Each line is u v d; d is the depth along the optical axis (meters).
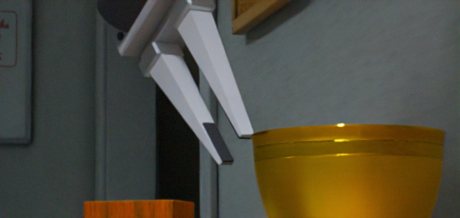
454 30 0.805
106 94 2.545
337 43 1.047
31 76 2.727
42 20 2.761
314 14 1.115
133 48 0.789
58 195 2.725
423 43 0.857
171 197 2.787
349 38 1.016
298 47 1.164
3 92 2.711
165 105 2.808
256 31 1.325
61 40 2.766
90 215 0.591
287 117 1.197
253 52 1.336
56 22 2.768
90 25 2.787
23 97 2.720
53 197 2.722
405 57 0.891
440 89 0.826
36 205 2.711
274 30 1.251
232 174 1.423
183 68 0.780
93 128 2.761
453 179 0.802
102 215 0.589
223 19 1.485
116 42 0.794
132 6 0.769
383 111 0.933
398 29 0.905
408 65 0.884
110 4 0.774
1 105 2.707
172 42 0.793
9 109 2.710
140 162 2.534
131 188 2.523
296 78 1.169
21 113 2.715
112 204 0.588
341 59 1.036
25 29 2.739
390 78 0.920
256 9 1.255
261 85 1.299
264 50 1.289
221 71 0.738
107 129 2.526
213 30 0.757
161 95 2.809
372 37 0.961
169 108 2.810
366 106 0.972
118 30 0.793
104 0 0.778
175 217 0.582
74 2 2.783
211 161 1.496
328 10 1.074
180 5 0.759
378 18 0.948
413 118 0.873
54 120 2.742
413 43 0.876
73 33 2.775
